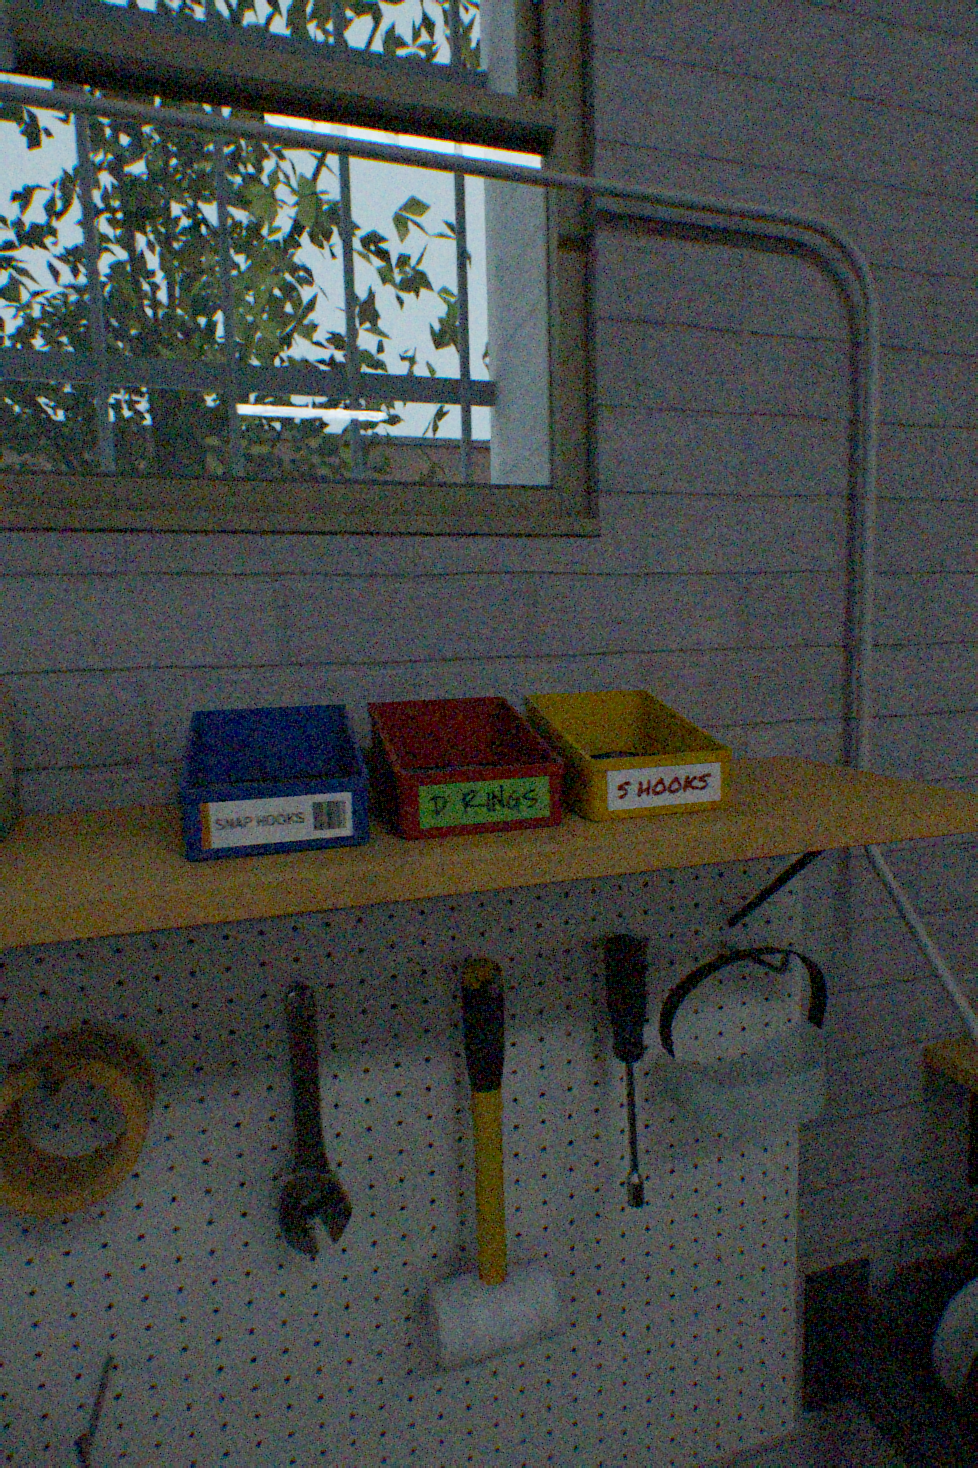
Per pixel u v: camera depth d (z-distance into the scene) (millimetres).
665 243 680
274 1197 637
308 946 626
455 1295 619
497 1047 612
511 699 680
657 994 721
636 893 705
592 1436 747
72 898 382
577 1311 729
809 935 793
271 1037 624
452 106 638
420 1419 694
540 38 684
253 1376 647
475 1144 621
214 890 393
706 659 730
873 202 734
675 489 704
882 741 796
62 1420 607
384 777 535
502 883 436
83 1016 583
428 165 597
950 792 571
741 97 687
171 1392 629
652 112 665
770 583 741
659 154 670
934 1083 860
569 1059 702
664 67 664
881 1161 849
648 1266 747
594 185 632
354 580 632
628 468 690
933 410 775
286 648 623
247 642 614
